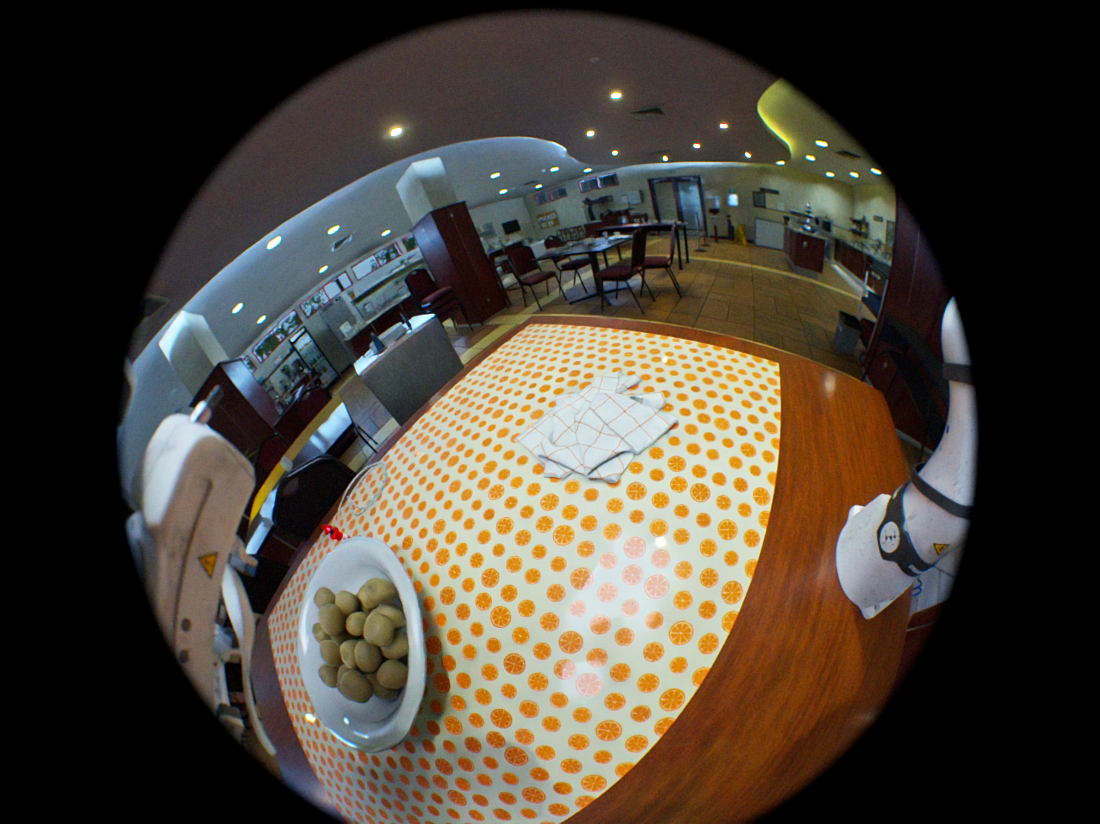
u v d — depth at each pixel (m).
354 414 3.135
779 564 0.224
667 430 0.429
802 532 0.231
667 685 0.185
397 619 0.271
